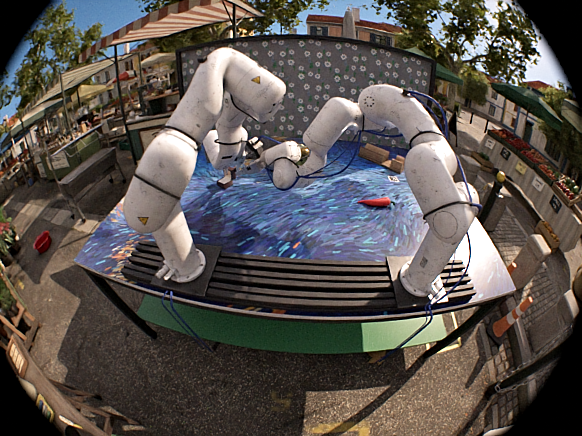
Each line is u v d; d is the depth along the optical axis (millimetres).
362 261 611
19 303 630
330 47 1122
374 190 990
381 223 804
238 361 1061
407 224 796
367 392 867
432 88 1126
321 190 984
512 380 390
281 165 659
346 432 674
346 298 521
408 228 777
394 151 1414
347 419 744
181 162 309
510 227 1710
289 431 709
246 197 941
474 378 700
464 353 892
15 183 3371
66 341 832
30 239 1618
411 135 394
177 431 621
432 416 608
